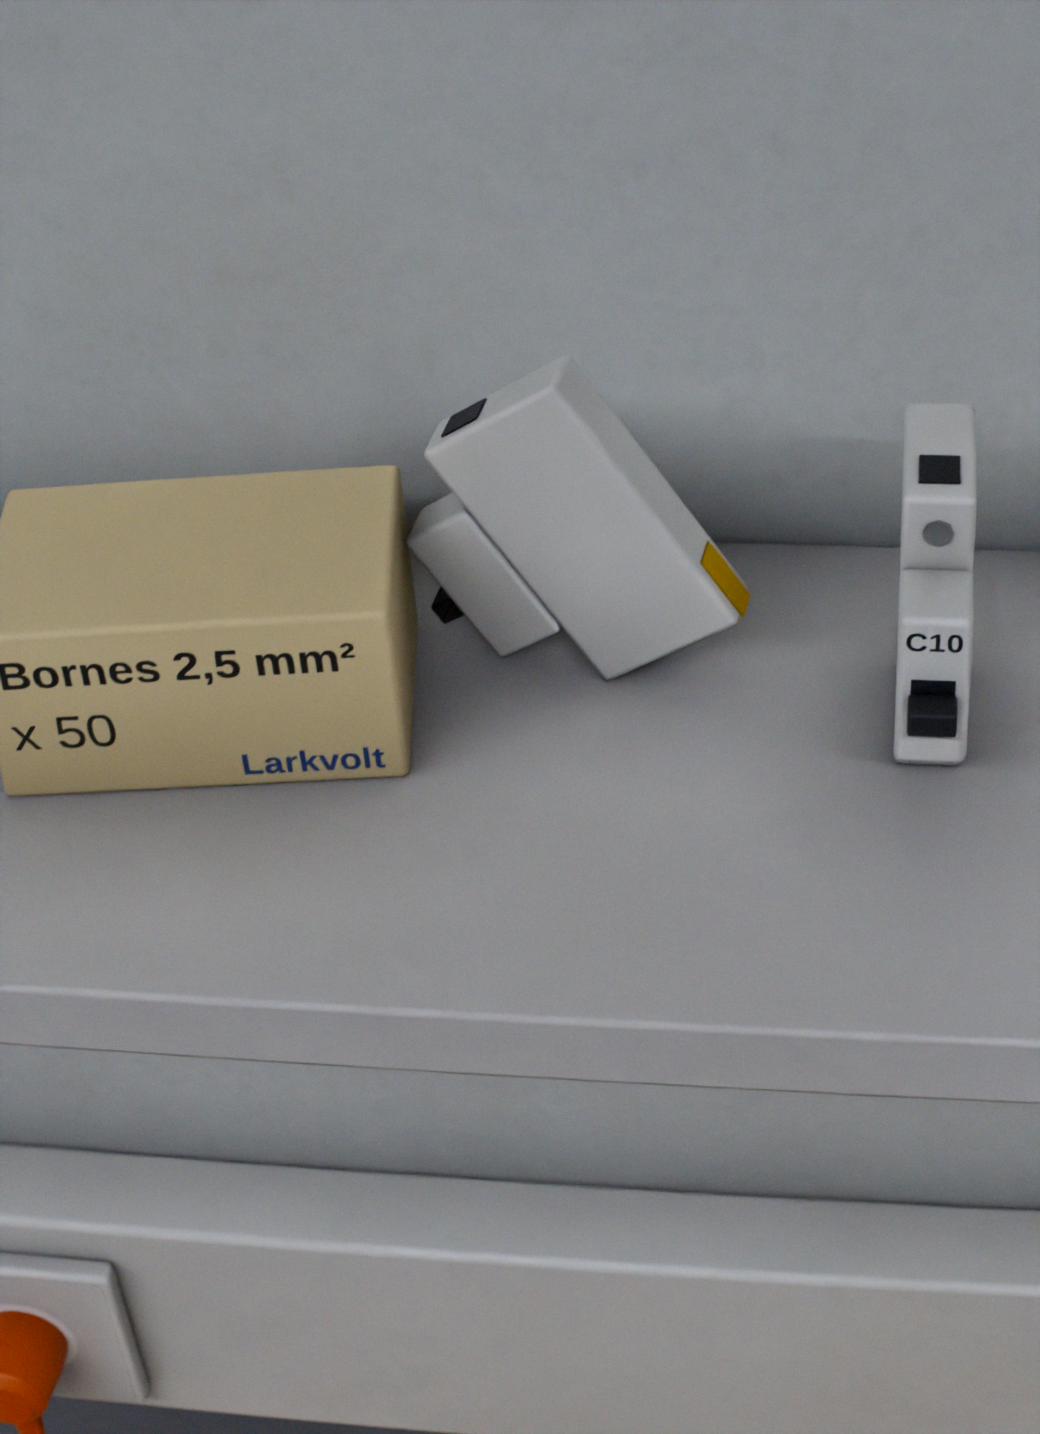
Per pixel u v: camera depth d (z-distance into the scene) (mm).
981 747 640
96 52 652
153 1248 924
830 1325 893
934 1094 573
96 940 609
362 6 632
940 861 607
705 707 662
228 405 720
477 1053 587
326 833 634
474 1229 908
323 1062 597
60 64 655
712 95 634
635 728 657
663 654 662
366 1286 919
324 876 621
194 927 610
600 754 650
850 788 632
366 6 632
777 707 660
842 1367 909
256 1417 1058
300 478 665
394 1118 916
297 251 683
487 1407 959
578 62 634
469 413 639
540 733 659
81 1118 944
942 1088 571
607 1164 915
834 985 577
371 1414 974
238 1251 917
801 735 650
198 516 654
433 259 678
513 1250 899
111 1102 935
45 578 637
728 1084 581
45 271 699
